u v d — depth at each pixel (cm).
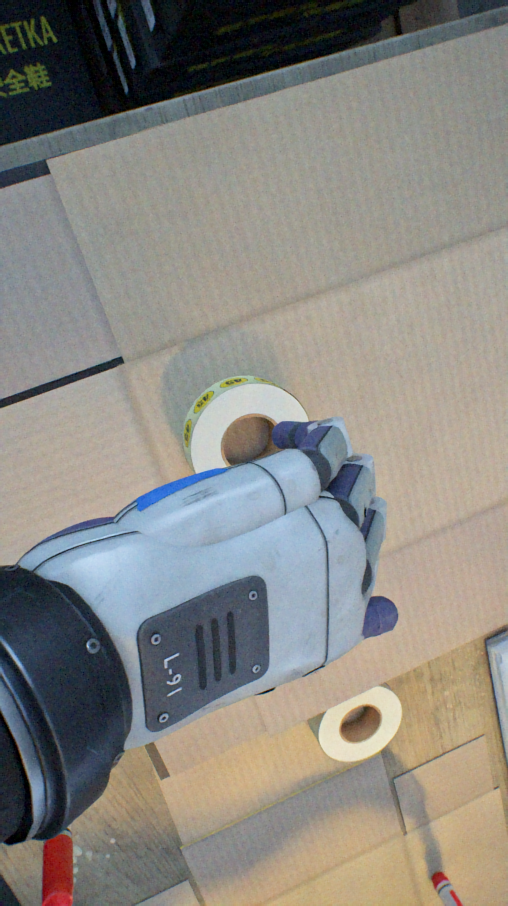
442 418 45.0
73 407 37.4
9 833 13.1
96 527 16.6
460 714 60.9
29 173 33.3
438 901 68.6
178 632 15.8
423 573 48.9
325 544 18.4
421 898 67.6
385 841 63.1
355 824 61.1
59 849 40.8
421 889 67.1
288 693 48.7
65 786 12.7
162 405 38.9
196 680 16.5
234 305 38.3
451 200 40.3
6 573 14.8
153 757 47.1
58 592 14.4
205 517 17.0
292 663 18.9
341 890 63.4
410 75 37.2
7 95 80.3
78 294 35.6
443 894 64.8
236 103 38.8
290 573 17.9
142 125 37.7
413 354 42.8
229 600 16.8
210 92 38.2
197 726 47.1
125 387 38.0
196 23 52.5
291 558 17.9
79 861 53.1
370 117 37.3
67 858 40.4
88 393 37.4
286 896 61.4
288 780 56.8
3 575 14.1
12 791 12.4
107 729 13.8
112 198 34.6
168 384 38.6
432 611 50.3
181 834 55.2
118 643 15.1
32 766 12.4
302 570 18.1
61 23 79.6
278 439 25.1
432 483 46.5
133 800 52.8
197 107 38.3
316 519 18.6
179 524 16.7
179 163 35.1
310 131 36.5
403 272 40.8
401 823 63.3
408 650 50.9
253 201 36.8
